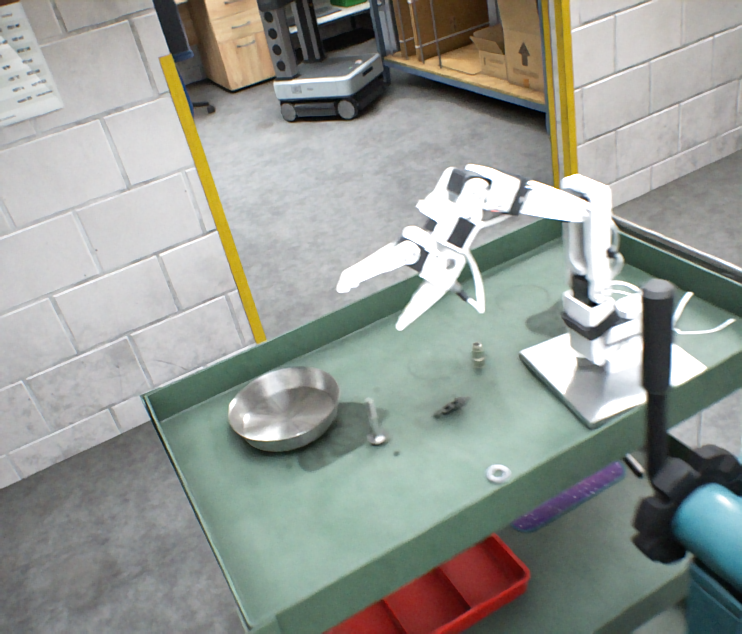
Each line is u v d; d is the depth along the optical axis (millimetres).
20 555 2059
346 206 3556
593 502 1223
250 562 820
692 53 2869
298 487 901
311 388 1036
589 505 1220
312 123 4707
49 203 2032
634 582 1089
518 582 1080
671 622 1387
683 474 616
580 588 1098
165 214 2191
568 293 906
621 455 848
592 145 2830
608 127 2829
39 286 2111
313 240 3323
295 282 3036
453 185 742
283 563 809
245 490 915
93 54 1931
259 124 4912
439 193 758
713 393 882
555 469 803
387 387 1026
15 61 1854
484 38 4187
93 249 2140
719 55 2937
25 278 2085
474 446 899
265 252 3319
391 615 1104
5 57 1840
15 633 1840
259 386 1032
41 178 1997
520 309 1118
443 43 4726
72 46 1902
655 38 2755
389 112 4585
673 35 2788
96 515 2132
